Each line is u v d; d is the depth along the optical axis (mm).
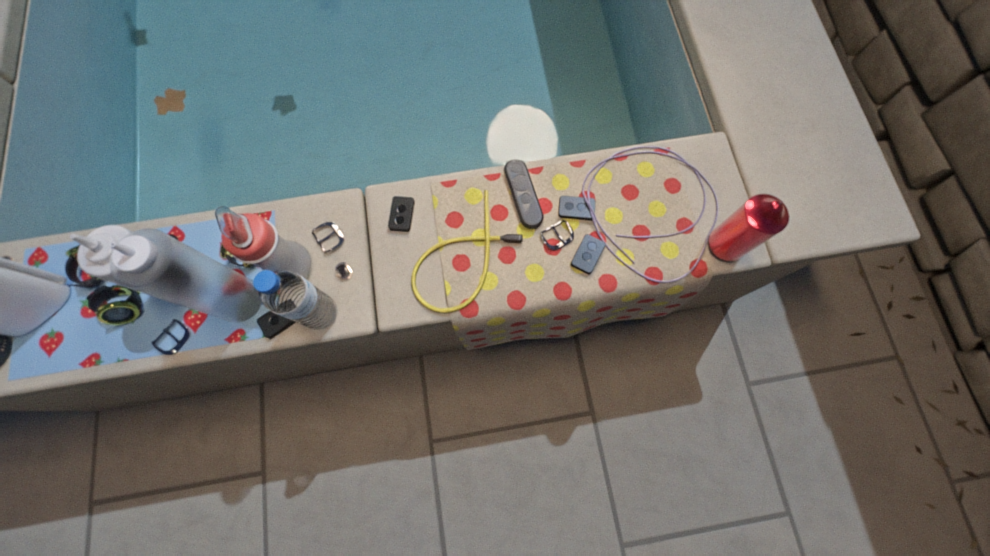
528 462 1129
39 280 664
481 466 1126
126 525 1089
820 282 1261
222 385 1103
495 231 739
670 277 717
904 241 743
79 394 908
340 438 1144
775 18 866
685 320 1231
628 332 1222
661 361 1200
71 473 1121
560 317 758
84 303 708
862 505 1101
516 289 709
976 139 1071
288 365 1000
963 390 1177
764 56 841
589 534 1084
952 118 1115
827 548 1076
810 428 1151
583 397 1173
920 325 1226
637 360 1201
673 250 727
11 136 842
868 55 1306
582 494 1108
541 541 1080
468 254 728
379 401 1169
